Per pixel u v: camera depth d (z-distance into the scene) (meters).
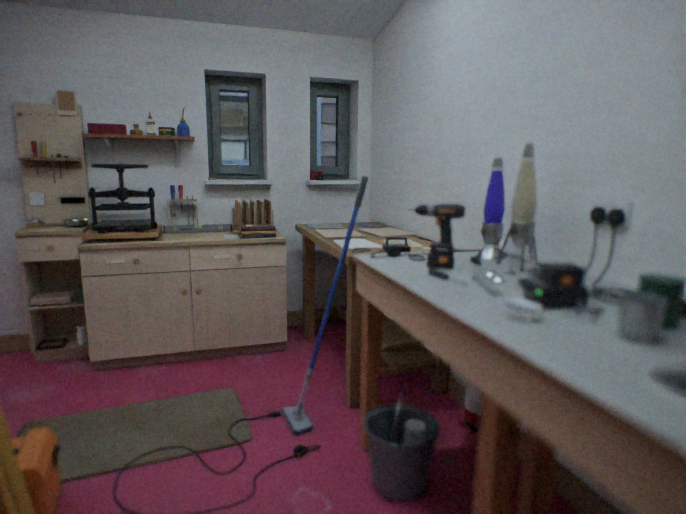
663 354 0.990
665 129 1.380
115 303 2.795
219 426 2.276
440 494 1.839
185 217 3.324
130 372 2.861
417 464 1.751
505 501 1.190
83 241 2.786
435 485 1.891
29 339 3.152
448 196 2.579
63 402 2.496
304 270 3.367
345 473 1.956
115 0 2.814
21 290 3.097
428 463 1.798
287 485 1.878
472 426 2.158
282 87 3.355
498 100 2.121
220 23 3.152
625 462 0.762
